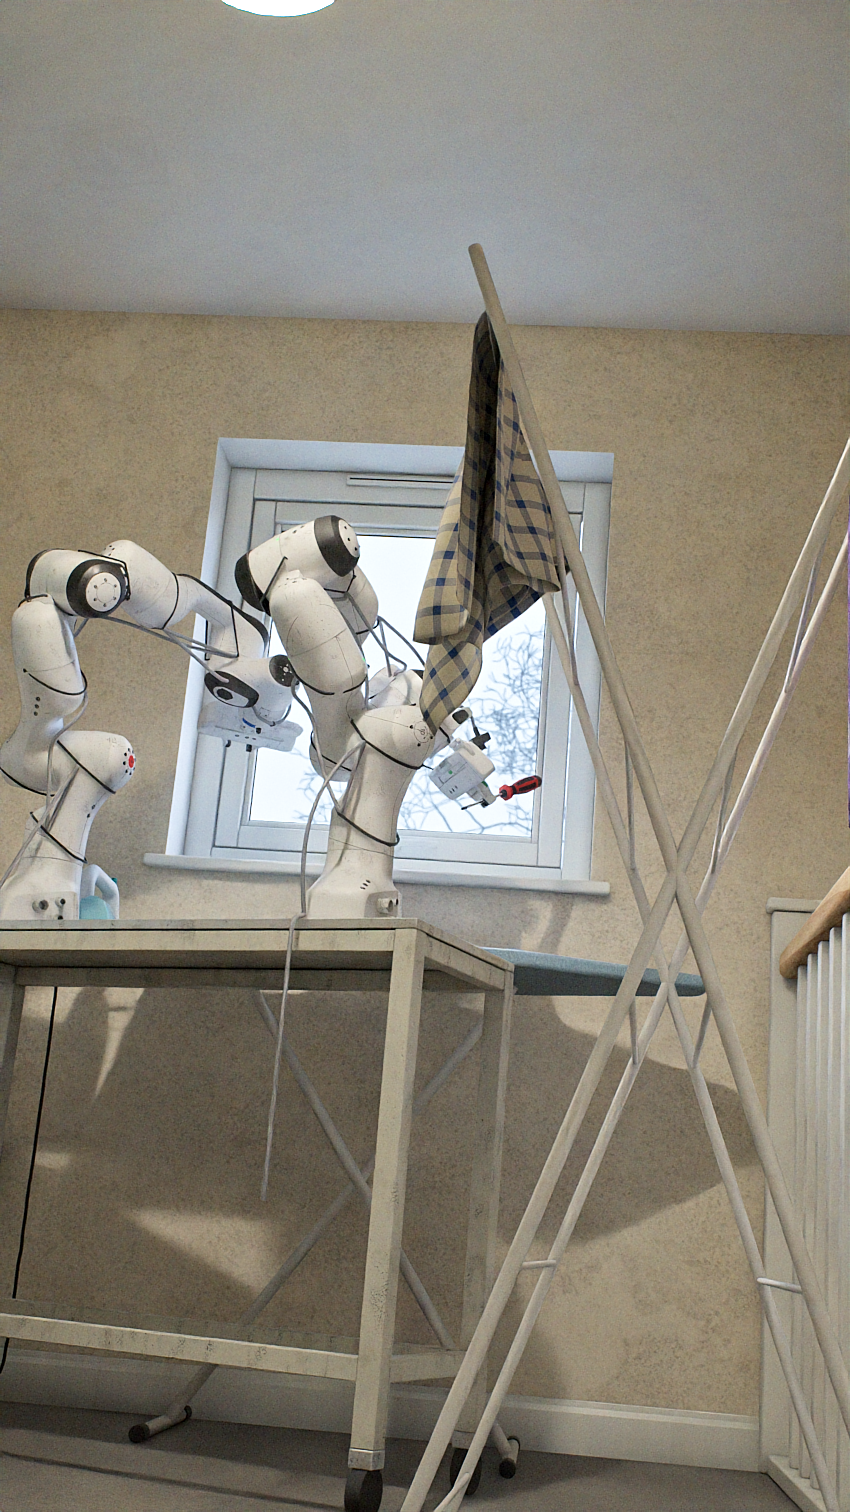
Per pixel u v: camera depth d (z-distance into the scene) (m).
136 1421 3.066
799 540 3.610
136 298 3.830
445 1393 3.168
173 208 3.476
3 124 3.250
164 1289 3.266
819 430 3.679
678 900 1.388
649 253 3.495
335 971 2.842
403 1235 3.262
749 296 3.620
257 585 2.722
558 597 3.782
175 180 3.381
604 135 3.137
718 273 3.545
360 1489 2.190
